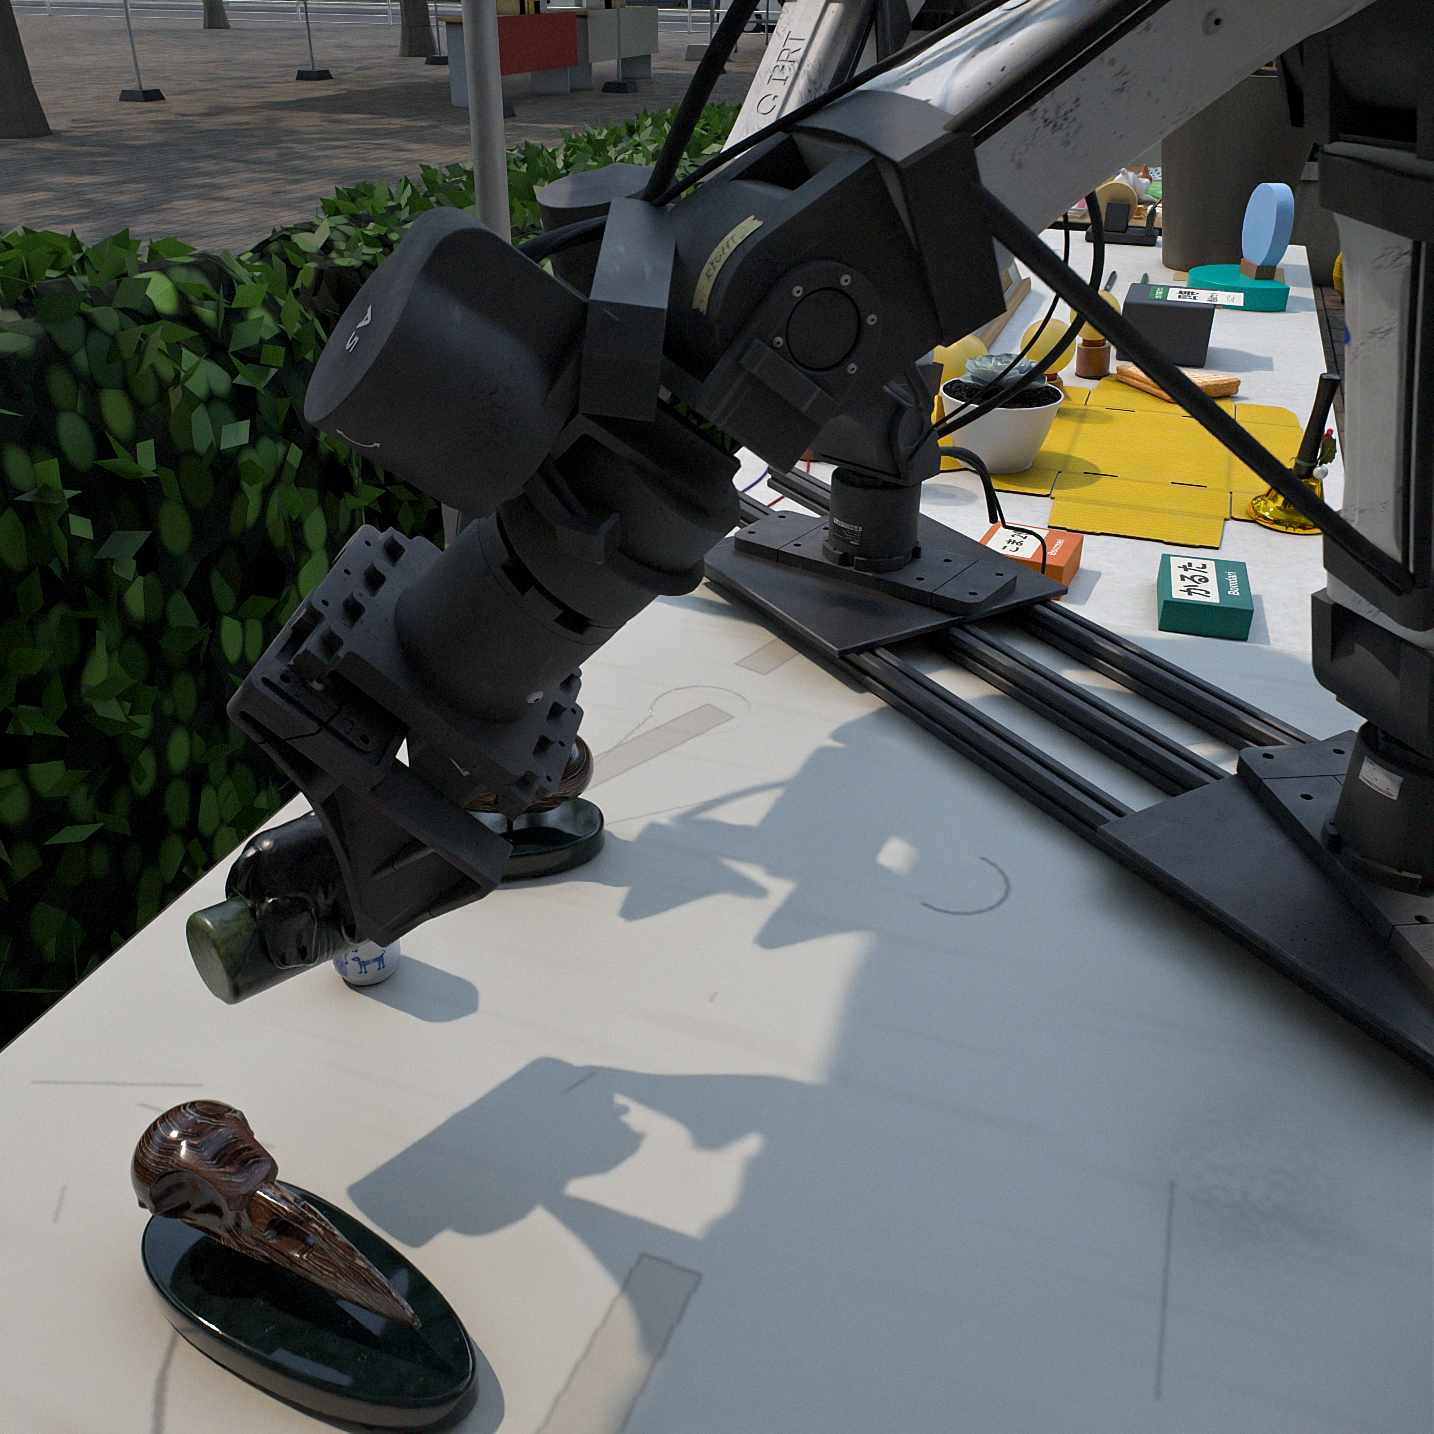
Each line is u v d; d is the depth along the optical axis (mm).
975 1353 448
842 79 706
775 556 966
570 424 367
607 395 363
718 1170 515
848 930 643
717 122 2338
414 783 431
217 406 984
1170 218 2209
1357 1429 426
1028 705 834
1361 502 536
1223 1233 492
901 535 923
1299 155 2107
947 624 886
